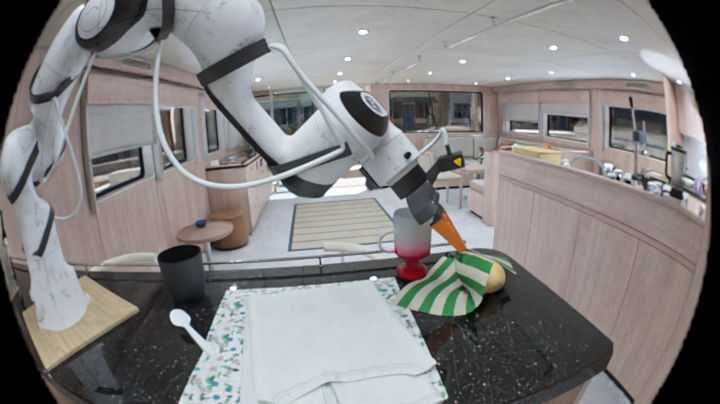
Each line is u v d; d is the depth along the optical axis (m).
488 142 6.114
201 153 3.498
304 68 3.606
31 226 0.332
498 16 1.566
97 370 0.322
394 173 0.514
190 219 3.066
